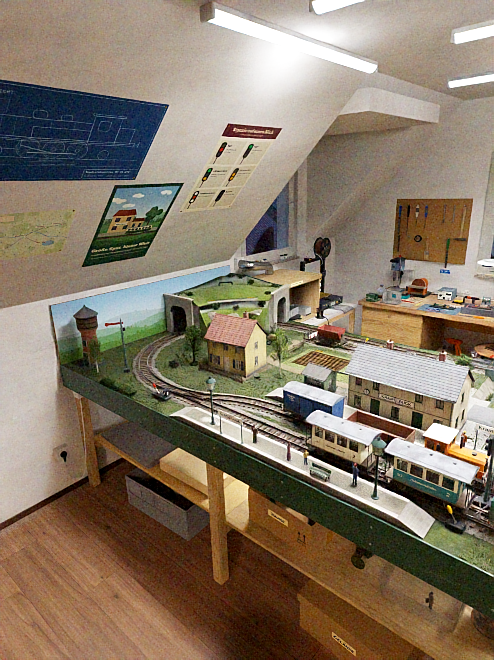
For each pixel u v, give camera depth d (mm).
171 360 2644
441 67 2482
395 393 1828
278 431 1855
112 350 2835
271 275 3681
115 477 2971
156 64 1630
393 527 1332
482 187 3720
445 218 3956
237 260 3579
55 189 1854
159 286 3067
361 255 4591
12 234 1920
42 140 1611
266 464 1642
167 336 3030
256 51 1861
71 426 2779
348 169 3866
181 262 3106
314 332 2887
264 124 2317
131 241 2502
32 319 2472
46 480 2721
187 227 2746
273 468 1618
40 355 2544
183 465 2487
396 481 1469
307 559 1854
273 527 1973
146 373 2465
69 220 2062
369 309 3982
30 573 2264
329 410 1765
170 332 3141
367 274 4601
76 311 2639
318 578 1766
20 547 2428
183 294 3037
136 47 1527
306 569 1808
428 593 1692
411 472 1485
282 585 2145
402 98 2818
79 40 1395
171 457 2522
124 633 1946
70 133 1658
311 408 1818
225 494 2251
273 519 1959
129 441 2733
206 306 2934
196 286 3300
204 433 1864
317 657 1824
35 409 2582
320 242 3931
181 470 2445
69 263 2348
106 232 2302
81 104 1585
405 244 4248
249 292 3102
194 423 1893
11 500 2579
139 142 1902
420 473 1478
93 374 2472
